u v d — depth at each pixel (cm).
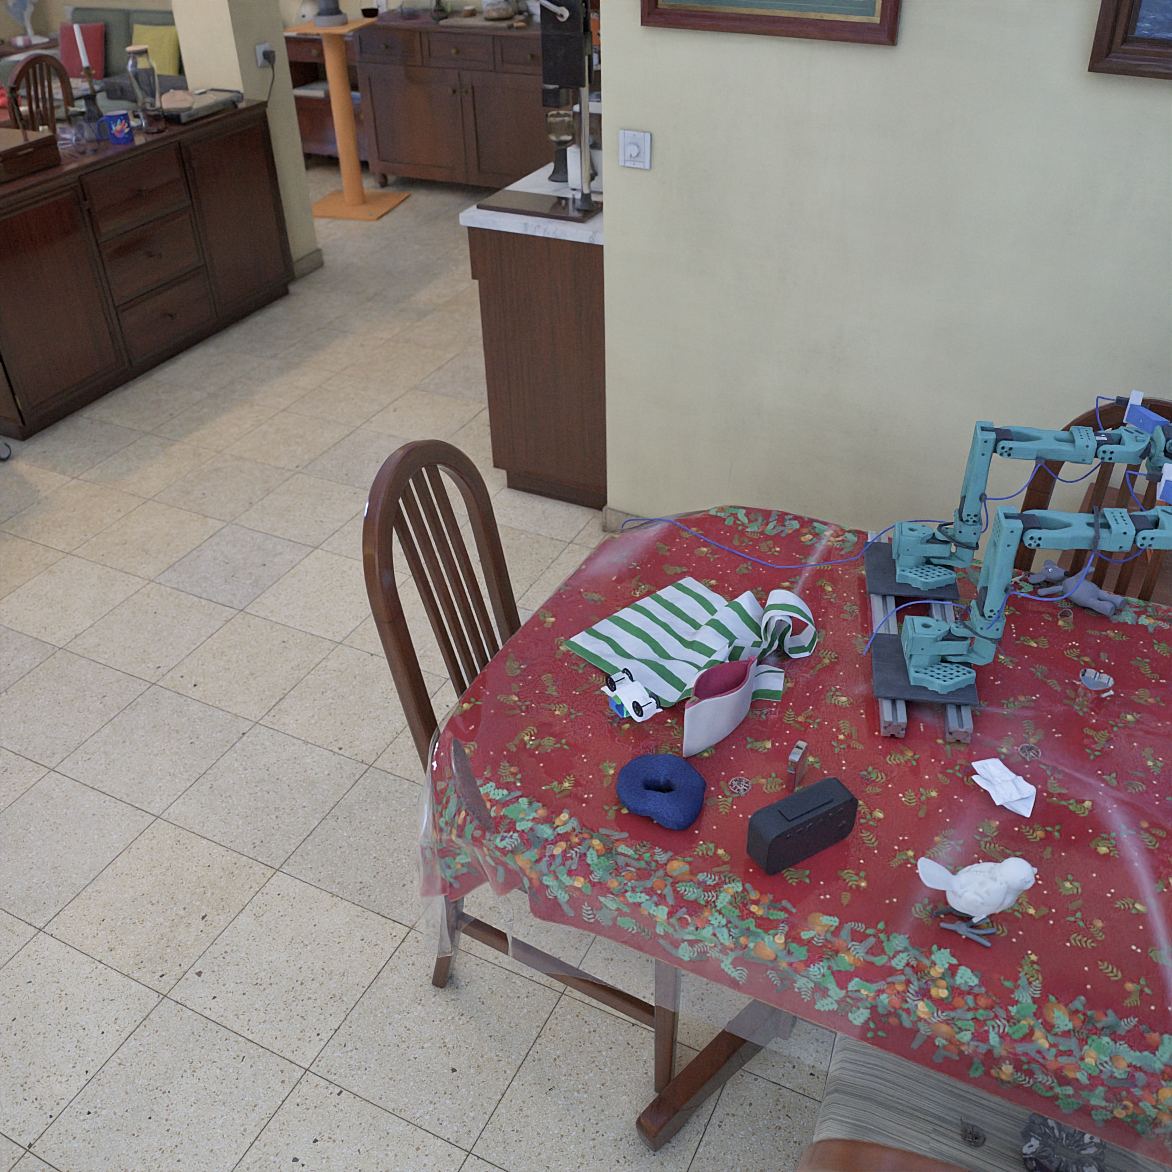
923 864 119.6
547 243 293.7
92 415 398.2
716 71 240.4
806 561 180.9
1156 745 144.9
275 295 481.2
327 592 306.7
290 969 208.9
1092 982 116.7
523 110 547.7
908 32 217.1
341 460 366.3
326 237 548.9
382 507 151.6
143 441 381.0
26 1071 192.5
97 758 256.0
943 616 163.6
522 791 140.7
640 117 254.8
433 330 451.1
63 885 226.0
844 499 282.0
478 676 159.1
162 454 373.1
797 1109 184.2
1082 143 212.0
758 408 280.5
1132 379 230.8
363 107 587.0
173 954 212.1
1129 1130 108.0
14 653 288.2
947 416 256.1
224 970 209.0
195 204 420.3
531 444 333.7
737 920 124.0
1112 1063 109.1
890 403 261.6
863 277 248.6
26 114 472.2
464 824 140.5
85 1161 179.3
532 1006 201.5
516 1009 201.1
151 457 371.6
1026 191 221.8
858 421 268.4
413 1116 185.0
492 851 136.6
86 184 374.5
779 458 285.2
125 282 400.6
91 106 390.0
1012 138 217.9
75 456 373.8
